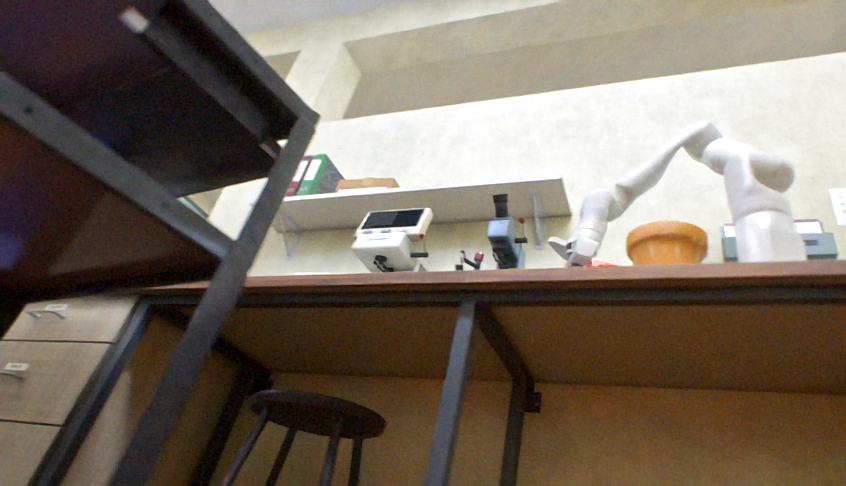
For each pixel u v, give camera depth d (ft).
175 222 2.847
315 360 5.551
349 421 4.283
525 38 9.266
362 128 8.370
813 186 5.509
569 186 6.455
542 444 4.770
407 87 11.779
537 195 5.958
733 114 6.380
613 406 4.788
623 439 4.601
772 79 6.528
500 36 9.309
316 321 4.720
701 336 3.877
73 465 4.193
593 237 4.780
